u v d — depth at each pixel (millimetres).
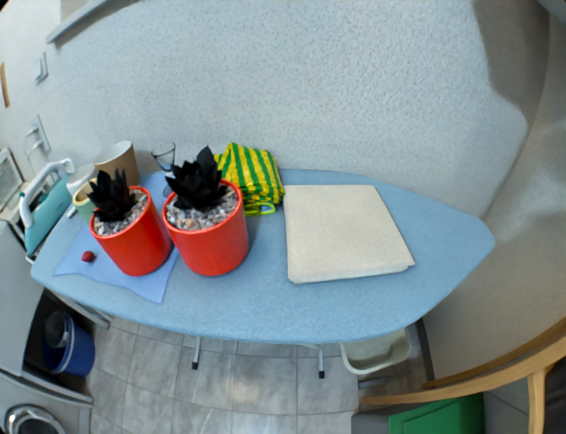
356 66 351
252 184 360
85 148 452
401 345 889
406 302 276
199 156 251
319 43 323
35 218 303
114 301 254
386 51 319
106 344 852
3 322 203
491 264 578
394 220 395
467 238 364
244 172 381
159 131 449
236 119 442
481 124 392
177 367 859
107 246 224
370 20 276
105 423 498
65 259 288
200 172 234
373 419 502
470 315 645
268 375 882
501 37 200
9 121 271
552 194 295
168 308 261
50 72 246
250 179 368
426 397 370
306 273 293
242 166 394
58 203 376
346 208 385
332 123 446
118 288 271
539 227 355
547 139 283
